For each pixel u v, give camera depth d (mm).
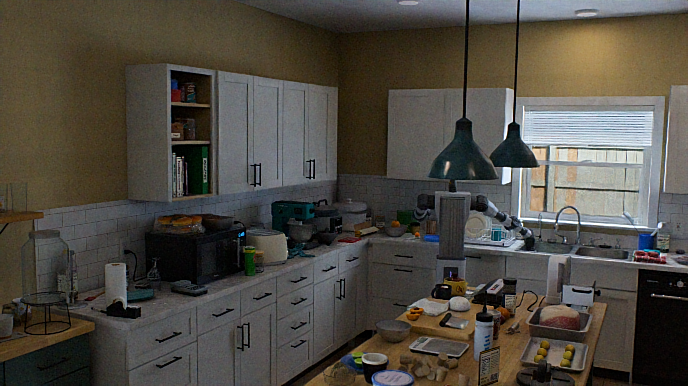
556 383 2221
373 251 5397
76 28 3340
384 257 5356
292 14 5081
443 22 5354
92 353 3068
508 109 5184
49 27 3191
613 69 5013
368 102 5971
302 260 4417
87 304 3223
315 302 4614
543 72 5250
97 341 3045
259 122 4357
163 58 3940
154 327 3112
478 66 5484
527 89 5319
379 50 5876
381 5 4663
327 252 4717
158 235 3697
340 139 6135
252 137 4279
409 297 5287
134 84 3638
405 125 5485
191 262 3605
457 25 5495
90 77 3442
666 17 4816
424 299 3212
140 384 3058
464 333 2771
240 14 4629
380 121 5934
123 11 3624
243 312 3795
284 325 4251
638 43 4917
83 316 3073
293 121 4763
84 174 3445
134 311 3008
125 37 3650
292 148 4773
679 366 4429
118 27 3598
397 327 2828
